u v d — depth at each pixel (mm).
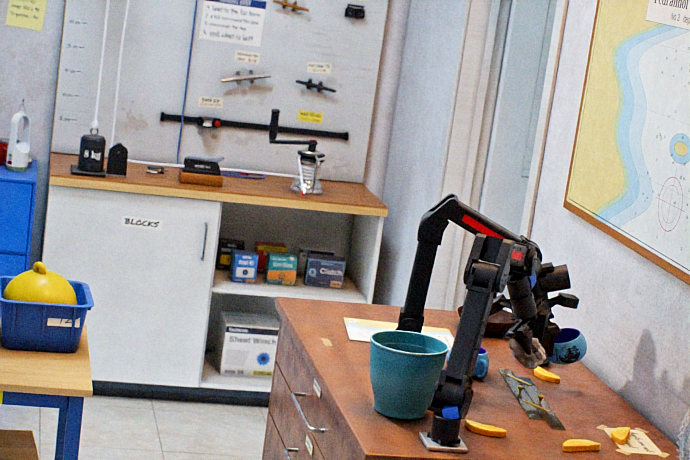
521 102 5321
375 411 3263
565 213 4158
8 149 5616
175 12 5882
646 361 3539
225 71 5978
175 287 5675
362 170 6192
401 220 5917
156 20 5874
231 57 5969
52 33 5839
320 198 5740
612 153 3807
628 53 3760
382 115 6191
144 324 5685
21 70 5848
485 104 5338
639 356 3581
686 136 3385
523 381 3630
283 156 6109
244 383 5878
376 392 3238
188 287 5686
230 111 6020
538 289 3517
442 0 5612
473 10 5247
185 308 5703
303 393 3718
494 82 5325
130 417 5583
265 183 5894
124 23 5486
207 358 6139
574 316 4021
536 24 5264
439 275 5457
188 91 5967
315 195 5778
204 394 5864
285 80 6036
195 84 5966
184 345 5737
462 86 5304
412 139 5863
